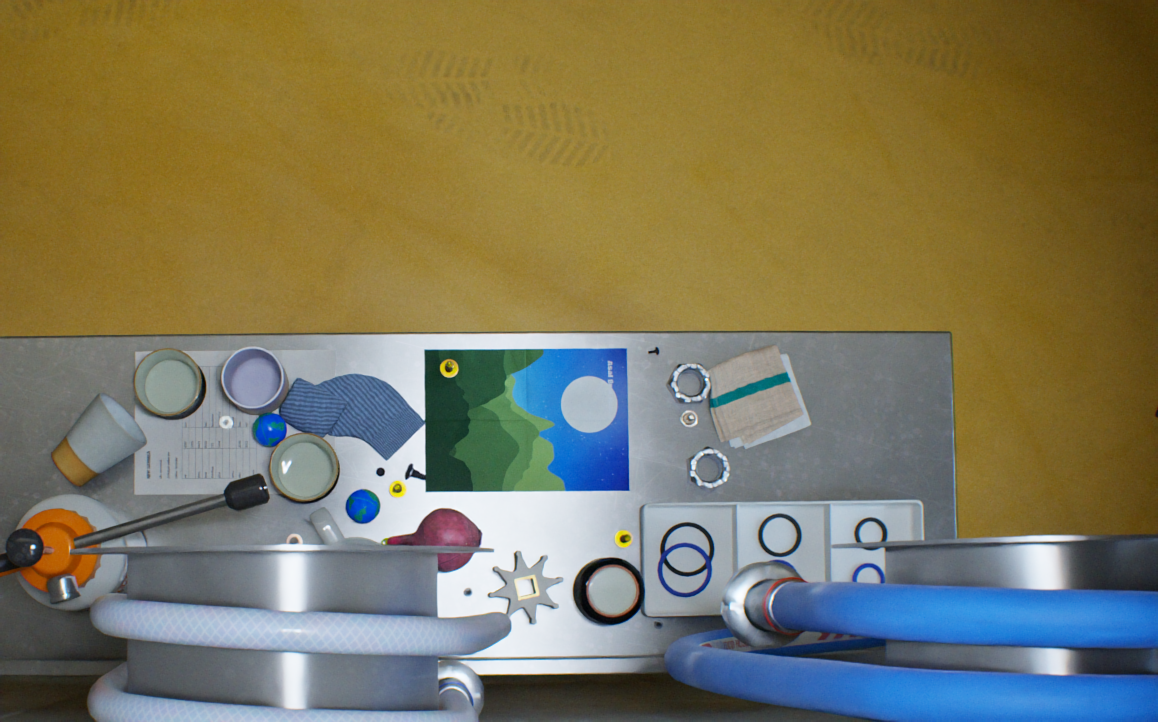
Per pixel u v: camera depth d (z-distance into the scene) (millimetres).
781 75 2971
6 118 2963
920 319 2937
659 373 2124
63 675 2034
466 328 2934
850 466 2115
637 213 2951
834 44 2976
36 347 2125
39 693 2465
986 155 2961
